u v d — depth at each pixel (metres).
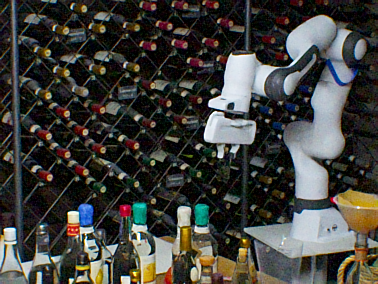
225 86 2.886
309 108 4.176
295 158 3.274
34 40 3.294
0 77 3.457
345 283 4.031
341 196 2.344
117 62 3.465
